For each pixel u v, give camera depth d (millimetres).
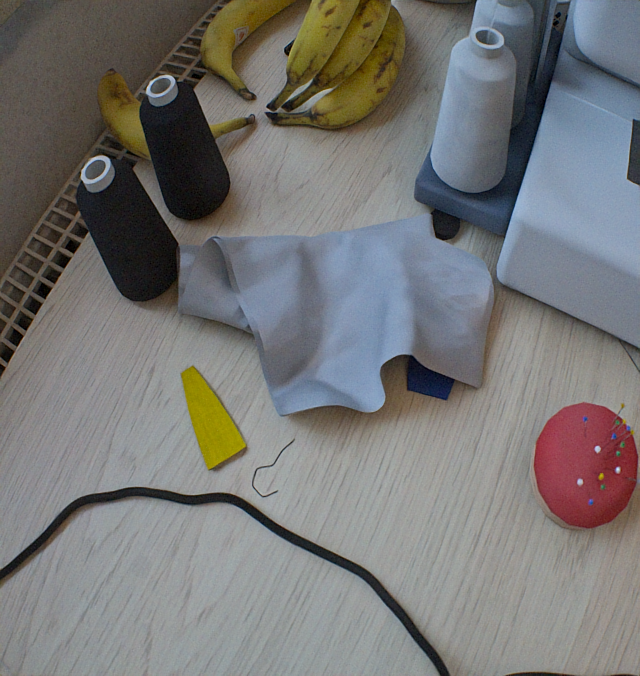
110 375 394
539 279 358
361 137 470
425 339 336
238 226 440
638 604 293
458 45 322
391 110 482
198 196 417
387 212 434
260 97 503
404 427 361
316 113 461
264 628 314
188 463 362
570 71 403
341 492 346
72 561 337
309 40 404
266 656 306
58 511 353
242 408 376
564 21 533
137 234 358
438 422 360
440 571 320
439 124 368
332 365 377
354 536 334
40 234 520
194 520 345
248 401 377
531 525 325
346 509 342
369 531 335
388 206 436
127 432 374
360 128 475
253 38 546
